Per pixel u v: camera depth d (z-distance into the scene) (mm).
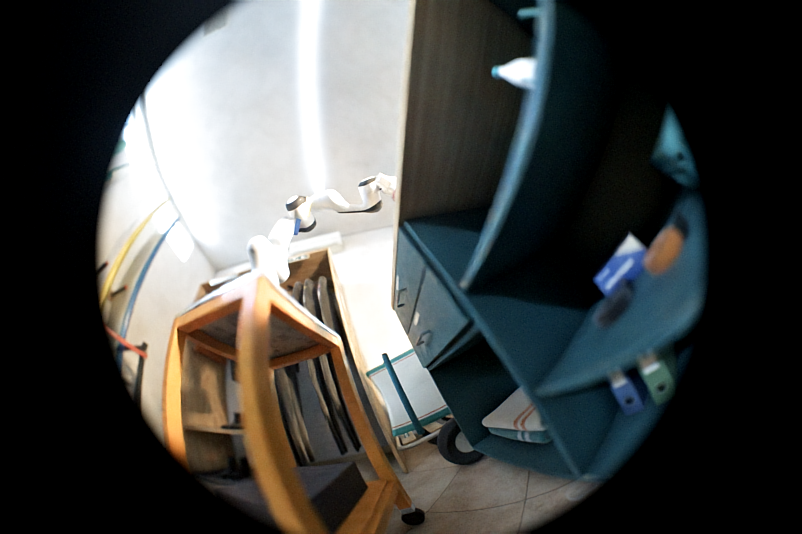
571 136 163
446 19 153
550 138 152
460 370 669
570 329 271
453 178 493
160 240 588
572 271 414
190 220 1301
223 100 775
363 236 2831
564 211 350
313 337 446
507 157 513
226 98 782
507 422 341
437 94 299
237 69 626
